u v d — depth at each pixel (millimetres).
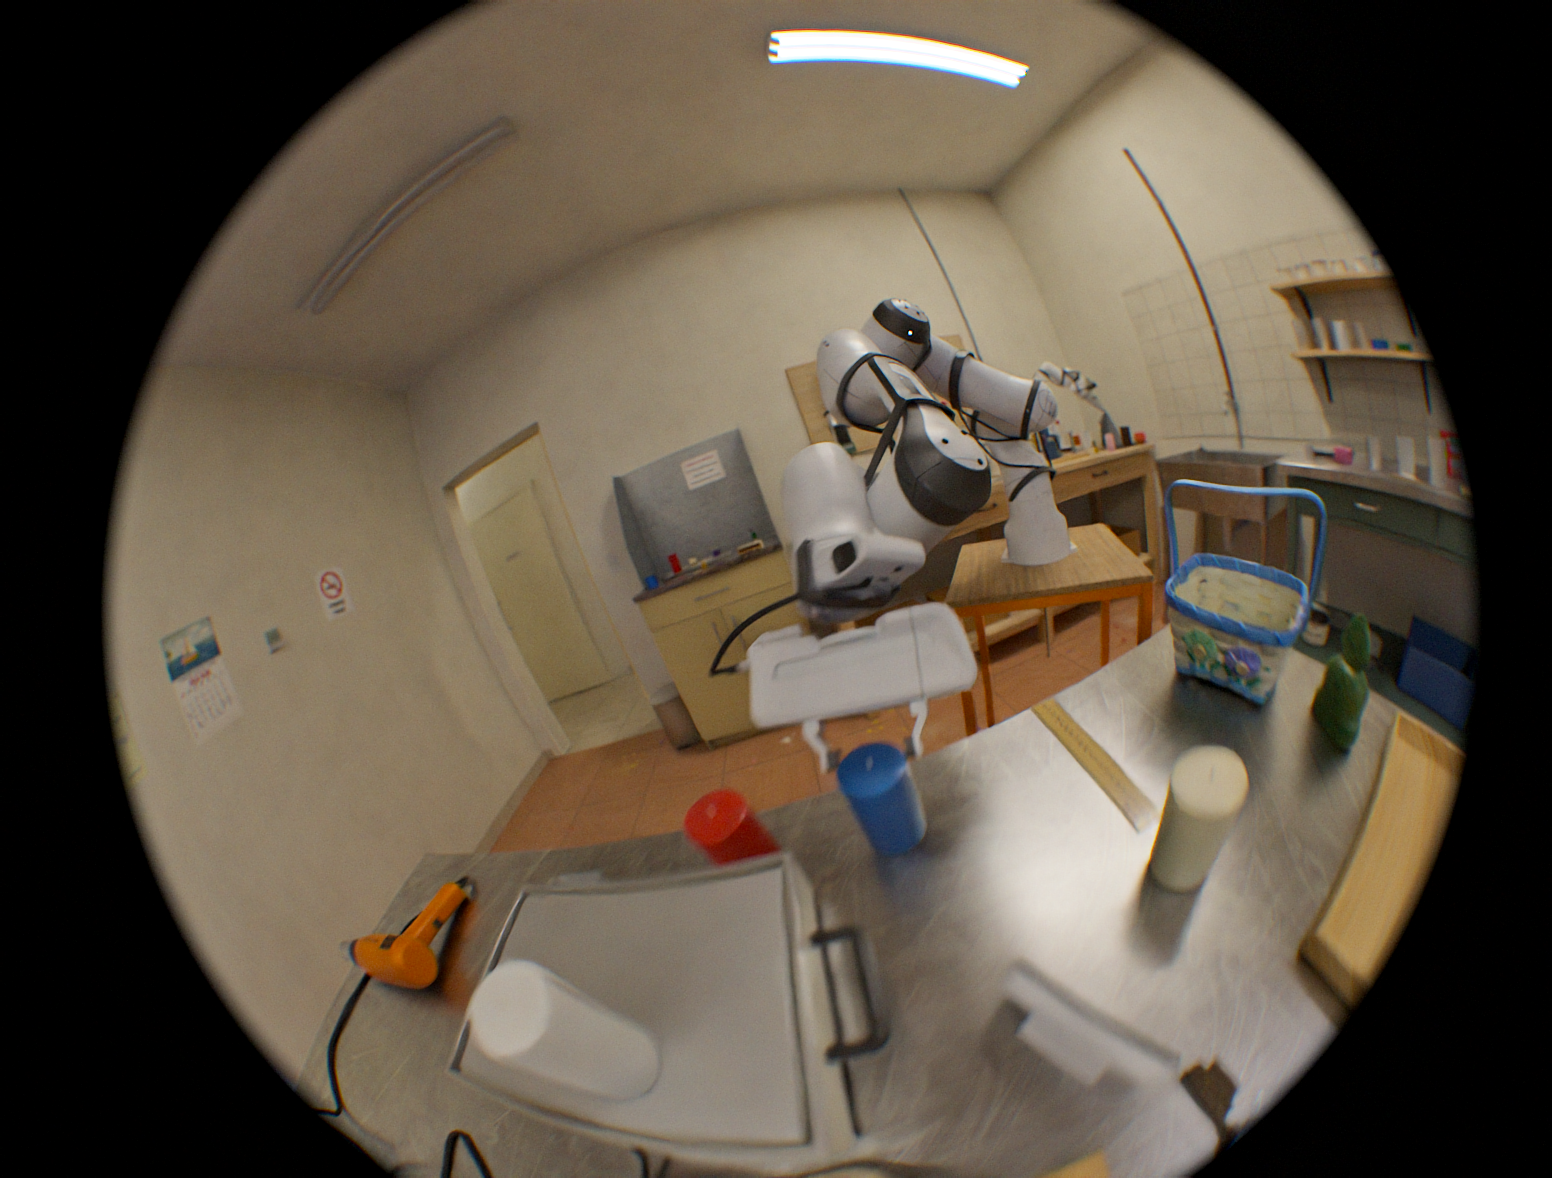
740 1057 120
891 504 353
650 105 551
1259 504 706
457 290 1099
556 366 1727
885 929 238
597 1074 82
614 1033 110
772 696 342
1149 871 170
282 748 539
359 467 1205
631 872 367
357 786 882
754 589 1746
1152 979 97
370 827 858
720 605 1754
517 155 519
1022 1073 89
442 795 1383
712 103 631
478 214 713
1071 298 1534
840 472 365
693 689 1862
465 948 246
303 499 809
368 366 1064
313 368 681
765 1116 81
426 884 353
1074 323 1641
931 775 385
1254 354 592
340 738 878
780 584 1749
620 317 1687
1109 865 198
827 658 337
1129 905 158
